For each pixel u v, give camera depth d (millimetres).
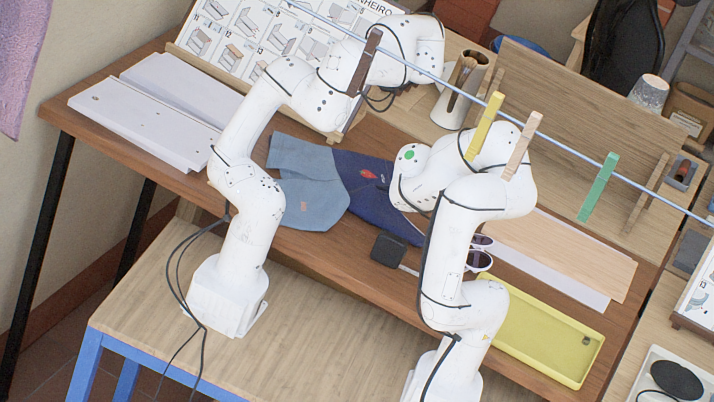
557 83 3012
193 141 2744
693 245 3105
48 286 3283
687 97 5110
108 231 3472
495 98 1297
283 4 3011
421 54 2514
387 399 2517
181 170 2700
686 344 2792
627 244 3043
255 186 2426
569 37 5390
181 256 2486
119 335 2428
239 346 2502
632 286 2906
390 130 3109
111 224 3467
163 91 2874
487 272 2732
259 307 2557
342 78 2349
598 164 1287
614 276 2878
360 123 3089
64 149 2798
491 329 2418
